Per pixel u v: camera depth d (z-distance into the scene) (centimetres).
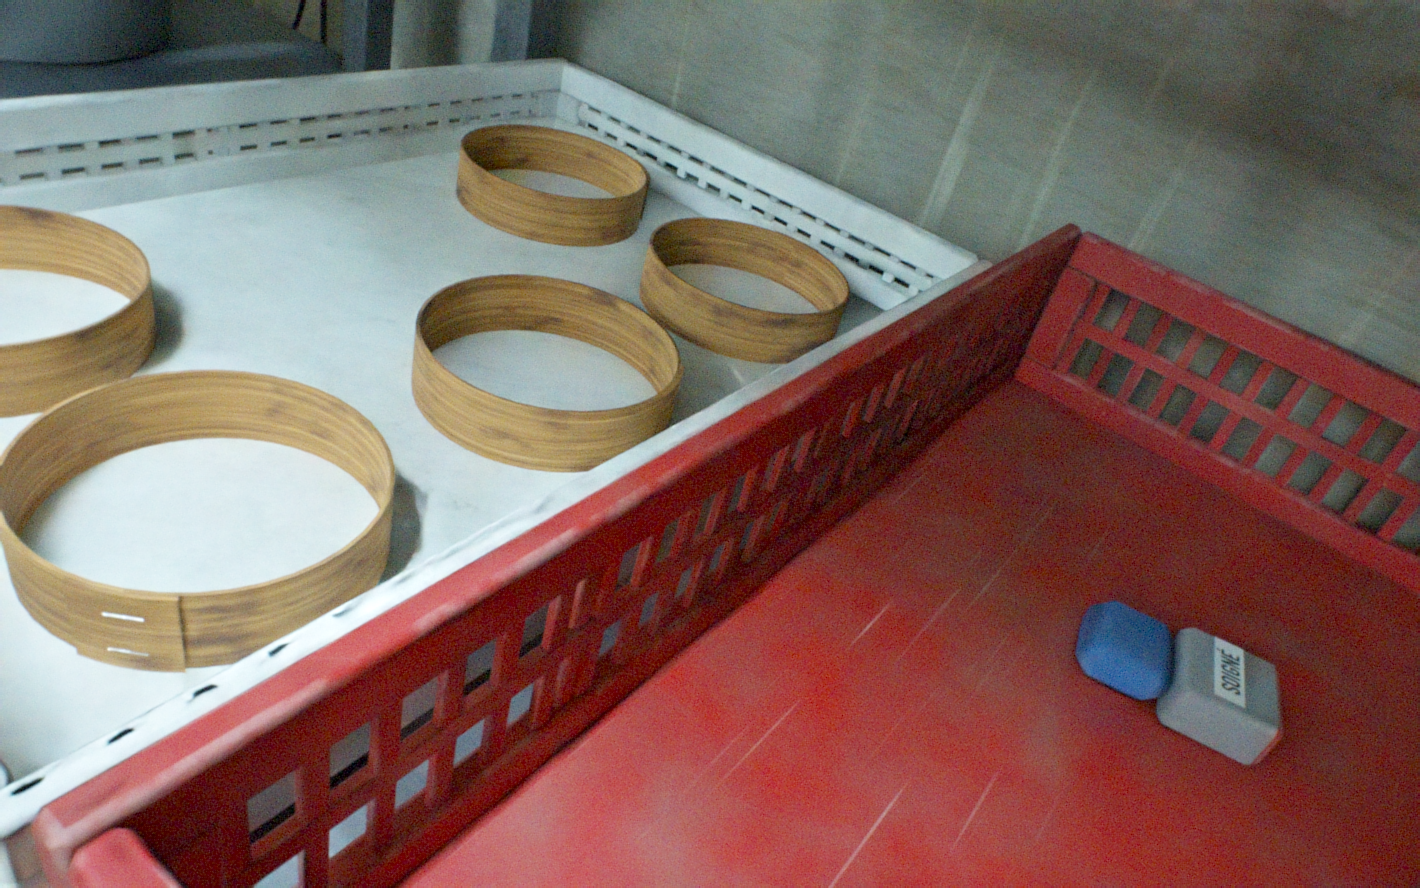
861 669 39.7
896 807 34.5
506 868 29.1
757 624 40.3
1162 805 37.6
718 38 76.6
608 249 65.9
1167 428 61.0
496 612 24.4
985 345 55.6
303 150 63.0
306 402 40.4
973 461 55.2
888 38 69.0
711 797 32.9
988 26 64.8
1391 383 52.9
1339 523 56.9
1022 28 63.7
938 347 48.1
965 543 48.6
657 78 81.1
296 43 88.3
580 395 50.8
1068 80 63.3
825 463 41.9
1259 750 39.5
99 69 72.7
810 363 46.6
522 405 42.8
